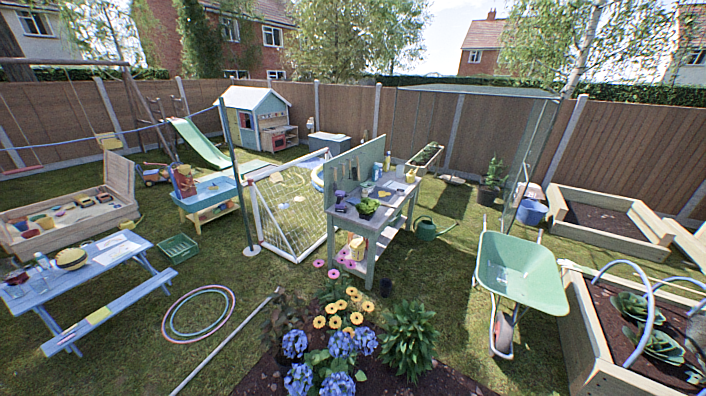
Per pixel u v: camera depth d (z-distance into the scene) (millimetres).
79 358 1861
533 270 2255
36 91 4781
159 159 5996
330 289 2127
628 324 1873
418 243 3258
